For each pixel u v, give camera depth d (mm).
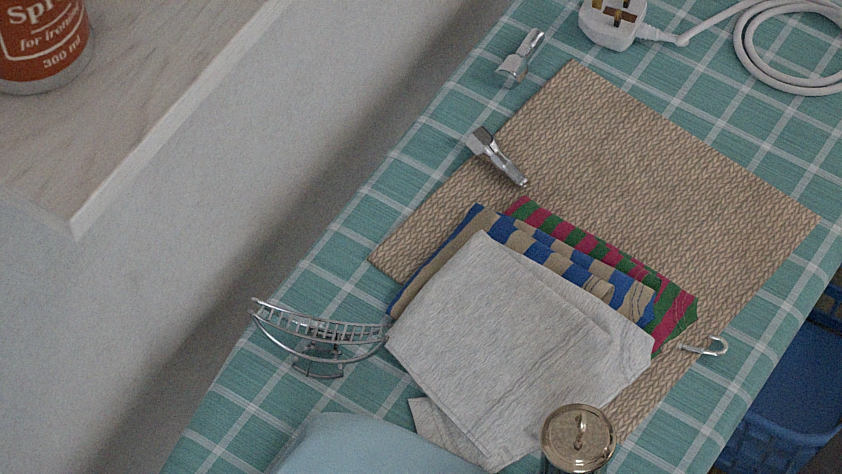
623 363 1390
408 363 1401
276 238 1573
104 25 905
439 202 1486
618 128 1520
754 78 1548
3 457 1335
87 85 885
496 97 1546
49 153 864
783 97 1537
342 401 1396
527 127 1524
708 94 1541
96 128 871
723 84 1546
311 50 1459
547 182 1493
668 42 1572
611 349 1391
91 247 1301
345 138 1600
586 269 1427
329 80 1515
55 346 1324
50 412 1365
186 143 1351
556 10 1595
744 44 1568
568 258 1433
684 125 1524
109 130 870
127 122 872
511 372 1380
